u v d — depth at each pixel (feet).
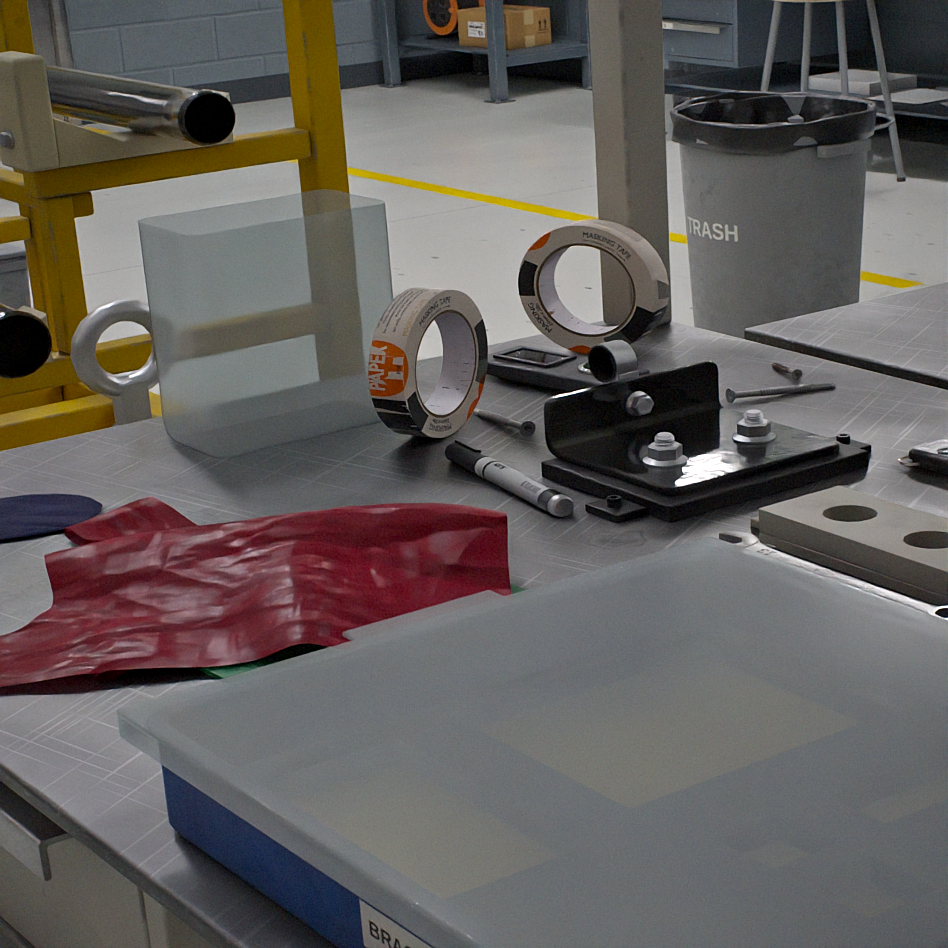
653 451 4.338
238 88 28.892
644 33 5.341
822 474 4.372
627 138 5.405
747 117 14.909
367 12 29.685
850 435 4.655
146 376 5.708
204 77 28.565
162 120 6.194
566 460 4.449
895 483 4.336
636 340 5.340
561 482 4.426
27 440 8.284
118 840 3.021
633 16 5.308
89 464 4.715
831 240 14.208
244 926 2.777
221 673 3.545
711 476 4.260
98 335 5.594
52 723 3.412
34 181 6.248
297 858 2.715
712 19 23.538
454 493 4.407
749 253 14.199
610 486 4.296
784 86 23.966
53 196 6.285
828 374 5.121
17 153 6.191
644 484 4.258
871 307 5.720
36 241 8.628
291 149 6.682
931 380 5.087
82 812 3.109
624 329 5.322
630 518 4.199
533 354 5.209
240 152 6.585
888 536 3.838
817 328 5.537
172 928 3.289
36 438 8.303
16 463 4.747
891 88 23.250
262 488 4.497
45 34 27.213
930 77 24.292
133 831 3.045
